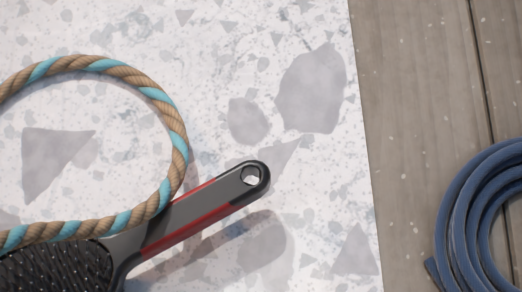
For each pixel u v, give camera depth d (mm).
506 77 687
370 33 698
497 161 646
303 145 674
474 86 686
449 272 633
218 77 689
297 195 664
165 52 695
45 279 585
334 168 669
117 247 608
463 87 685
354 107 681
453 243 633
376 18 701
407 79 688
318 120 679
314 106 682
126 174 670
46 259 596
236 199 617
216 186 619
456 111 680
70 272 606
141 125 680
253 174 639
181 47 696
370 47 695
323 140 675
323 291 645
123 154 674
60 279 604
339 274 648
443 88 685
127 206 664
